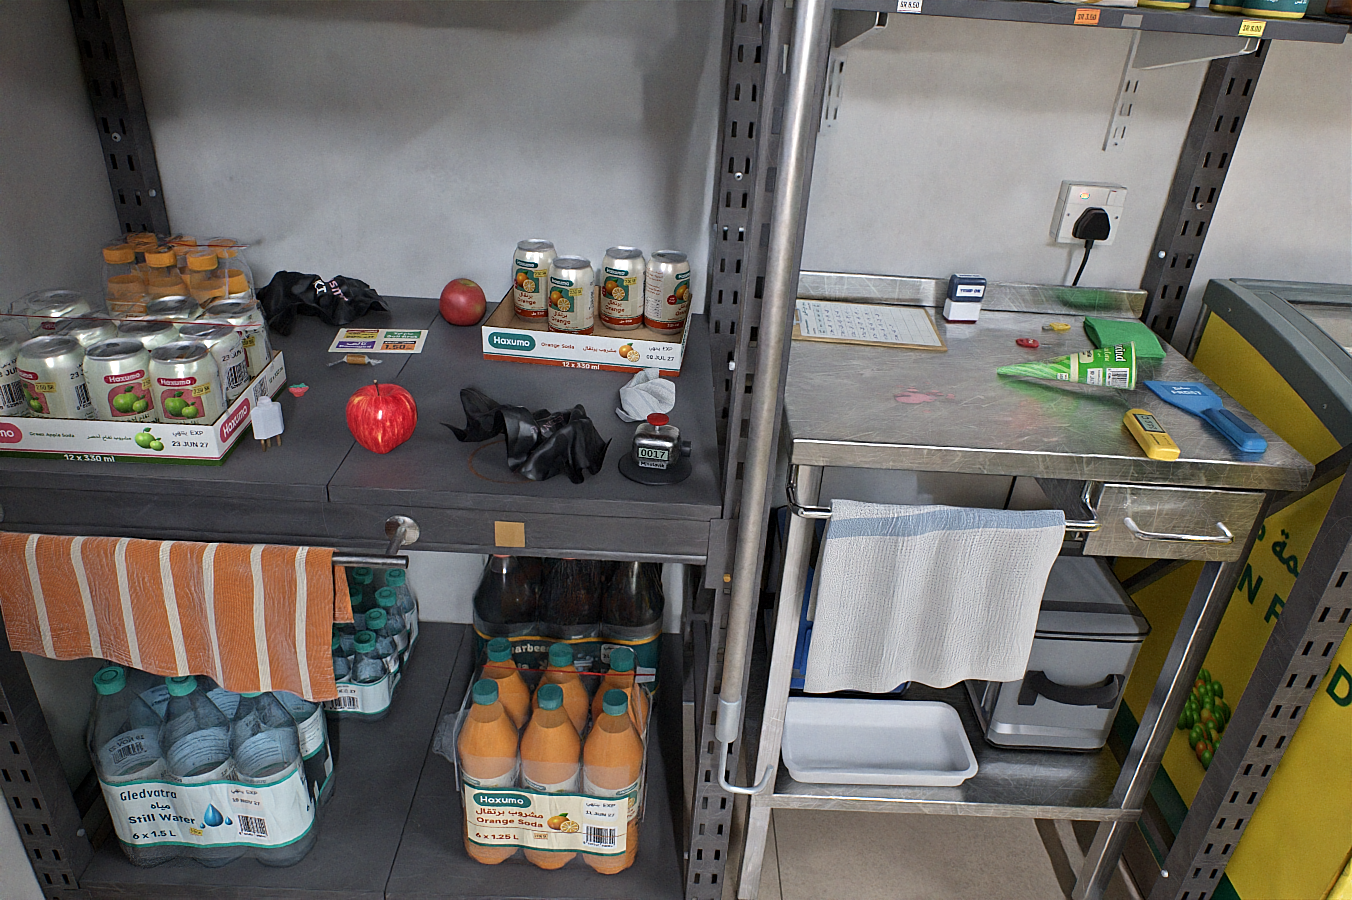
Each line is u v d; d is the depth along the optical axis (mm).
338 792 1451
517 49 1337
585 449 1037
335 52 1337
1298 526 1198
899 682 1146
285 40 1330
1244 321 1328
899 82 1361
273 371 1141
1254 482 1073
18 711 1153
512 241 1471
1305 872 1154
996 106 1377
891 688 1137
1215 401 1196
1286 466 1063
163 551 947
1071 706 1406
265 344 1123
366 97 1367
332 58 1341
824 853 1575
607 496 1006
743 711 1145
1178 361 1323
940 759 1423
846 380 1192
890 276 1439
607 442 1113
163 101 1368
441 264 1488
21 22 1173
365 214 1449
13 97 1166
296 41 1330
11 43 1158
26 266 1206
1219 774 1234
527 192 1434
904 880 1539
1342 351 1238
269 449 1049
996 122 1388
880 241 1474
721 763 1127
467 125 1386
